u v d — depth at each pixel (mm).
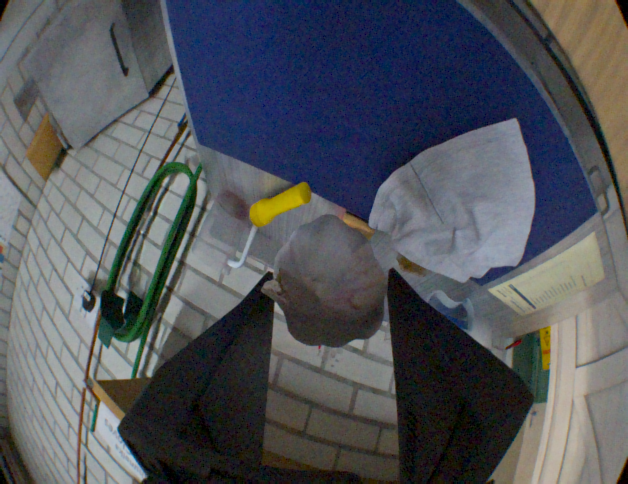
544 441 617
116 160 644
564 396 585
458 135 209
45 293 412
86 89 451
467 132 200
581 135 489
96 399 358
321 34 188
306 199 376
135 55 535
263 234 629
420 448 57
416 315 71
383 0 142
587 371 444
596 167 135
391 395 581
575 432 367
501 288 382
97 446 339
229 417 58
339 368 582
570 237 188
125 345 480
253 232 490
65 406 328
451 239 329
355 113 250
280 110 284
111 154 644
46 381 313
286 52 215
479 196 251
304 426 523
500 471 1521
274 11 179
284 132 313
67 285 464
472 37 127
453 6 117
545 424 682
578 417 393
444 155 235
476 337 507
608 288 155
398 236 352
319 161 336
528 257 277
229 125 336
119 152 651
